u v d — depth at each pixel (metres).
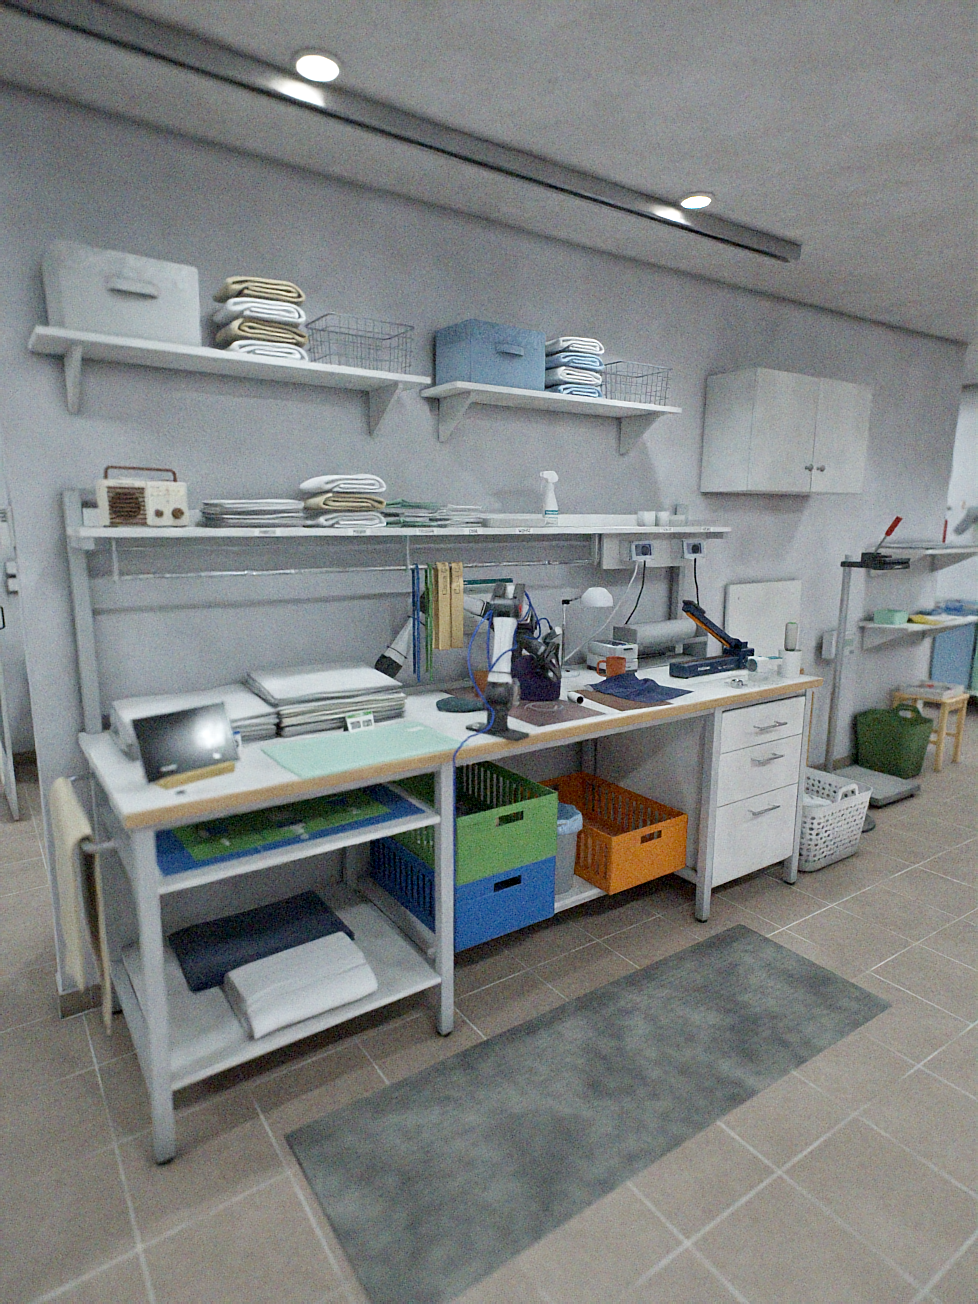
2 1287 1.568
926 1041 2.289
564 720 2.395
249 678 2.408
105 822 2.143
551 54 1.796
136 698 2.232
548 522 2.870
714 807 2.847
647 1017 2.366
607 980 2.559
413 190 2.522
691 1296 1.544
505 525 2.683
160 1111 1.813
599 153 2.267
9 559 4.561
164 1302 1.532
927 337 4.509
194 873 1.798
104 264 1.916
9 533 2.102
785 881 3.246
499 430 2.934
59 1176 1.816
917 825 3.880
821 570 4.291
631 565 3.171
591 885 2.793
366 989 2.102
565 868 2.707
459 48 1.775
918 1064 2.193
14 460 2.076
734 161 2.322
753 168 2.368
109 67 1.874
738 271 3.332
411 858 2.544
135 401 2.216
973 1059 2.219
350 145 2.228
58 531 2.158
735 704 2.834
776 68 1.857
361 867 2.892
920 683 5.000
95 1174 1.820
